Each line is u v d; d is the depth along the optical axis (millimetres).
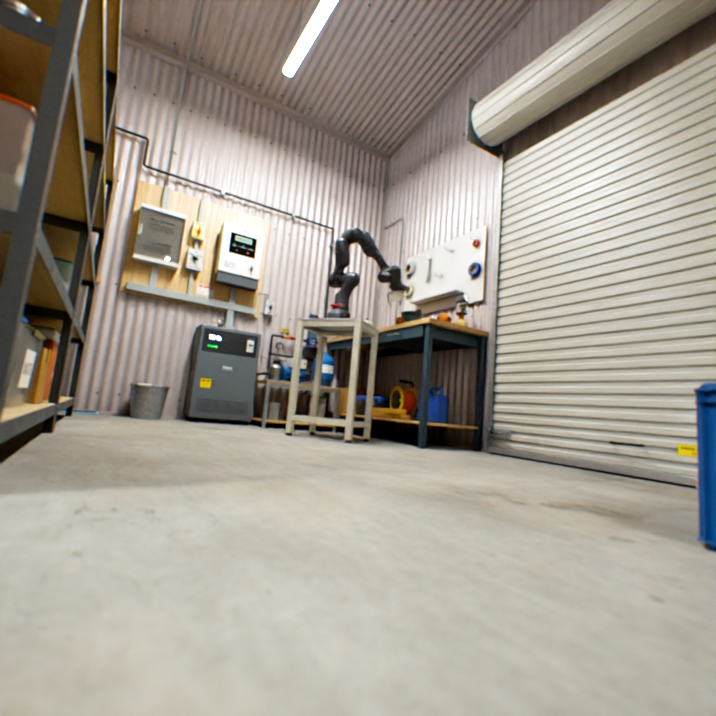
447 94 4075
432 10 3372
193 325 3612
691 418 1986
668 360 2103
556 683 341
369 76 3903
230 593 444
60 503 716
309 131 4334
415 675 334
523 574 587
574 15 2962
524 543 744
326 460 1670
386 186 4782
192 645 345
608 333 2388
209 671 314
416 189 4326
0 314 767
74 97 984
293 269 4122
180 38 3546
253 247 3735
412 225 4278
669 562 712
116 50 1803
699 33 2259
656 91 2351
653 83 2371
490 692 321
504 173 3238
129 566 488
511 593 516
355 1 3309
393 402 3464
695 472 1942
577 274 2604
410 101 4142
